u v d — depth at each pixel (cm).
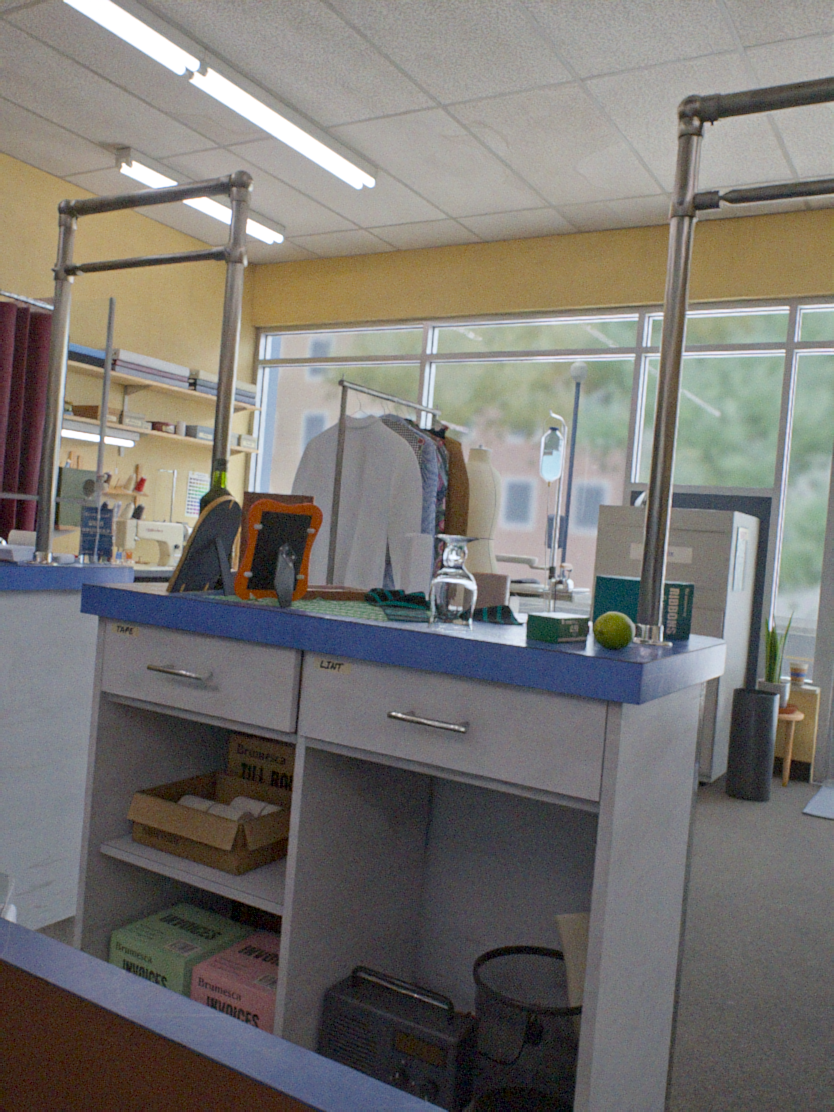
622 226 519.4
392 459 355.1
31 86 405.6
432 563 372.8
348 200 513.6
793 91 144.1
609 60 345.1
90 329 542.2
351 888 175.5
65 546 539.2
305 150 427.7
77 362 508.1
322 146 426.1
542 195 482.8
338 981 174.2
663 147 414.6
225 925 193.6
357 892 177.4
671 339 152.7
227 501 178.7
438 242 574.1
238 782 203.8
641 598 154.3
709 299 498.6
